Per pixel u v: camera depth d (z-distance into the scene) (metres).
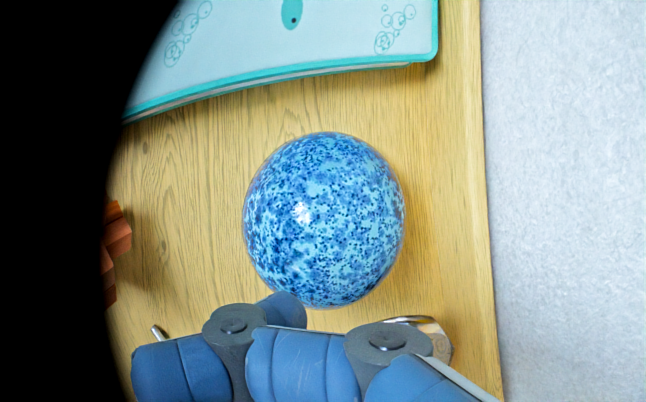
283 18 0.160
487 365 0.341
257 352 0.059
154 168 0.147
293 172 0.191
